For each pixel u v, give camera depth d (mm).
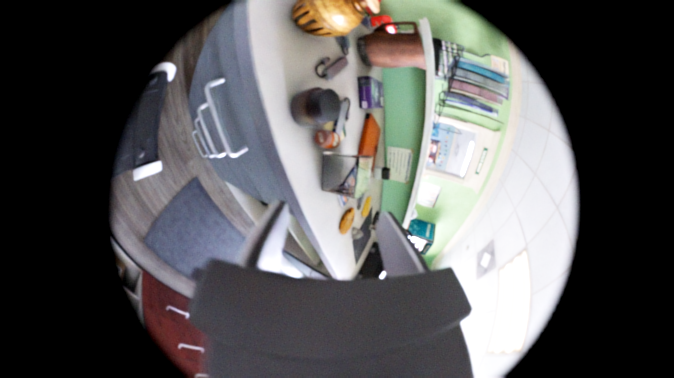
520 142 705
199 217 594
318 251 397
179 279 411
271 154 182
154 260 238
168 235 373
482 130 1227
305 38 105
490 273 1105
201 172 557
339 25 77
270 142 164
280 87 129
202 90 147
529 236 541
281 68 113
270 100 127
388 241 87
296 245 954
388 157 678
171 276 350
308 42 115
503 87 121
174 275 377
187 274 484
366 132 370
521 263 559
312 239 344
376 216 818
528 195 642
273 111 139
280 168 195
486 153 1399
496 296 754
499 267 954
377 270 905
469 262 1865
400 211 903
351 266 687
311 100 143
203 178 580
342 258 522
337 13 53
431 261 4031
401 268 68
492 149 1268
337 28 82
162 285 221
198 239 594
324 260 442
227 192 769
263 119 139
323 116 155
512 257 757
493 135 1140
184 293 421
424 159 496
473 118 1231
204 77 111
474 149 1527
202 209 609
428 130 411
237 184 423
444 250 3353
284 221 85
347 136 315
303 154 213
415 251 65
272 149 173
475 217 2140
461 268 2091
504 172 1228
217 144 294
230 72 96
